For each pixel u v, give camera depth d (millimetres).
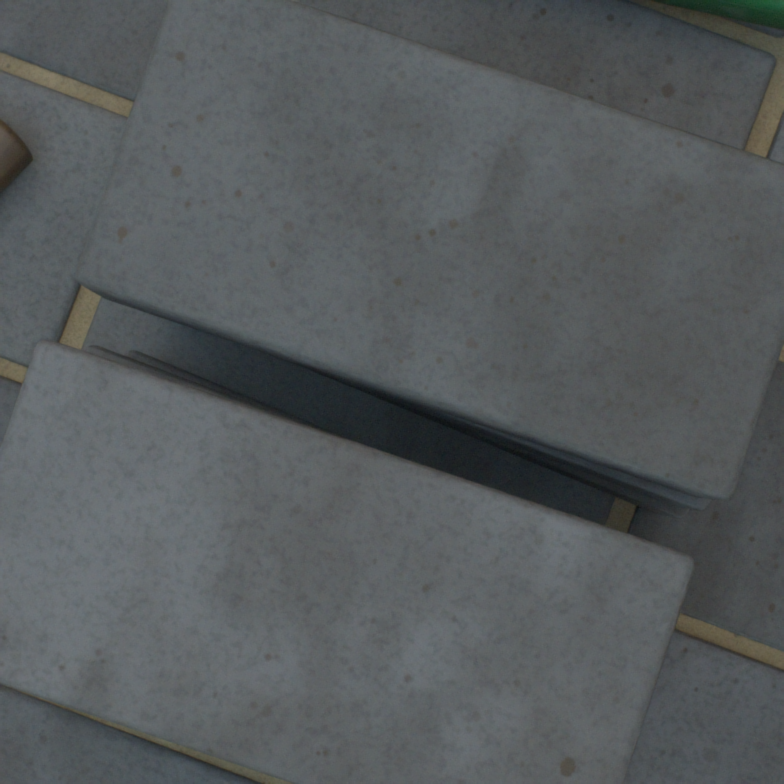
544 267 579
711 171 580
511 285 579
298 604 576
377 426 728
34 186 732
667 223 580
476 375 578
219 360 729
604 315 579
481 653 575
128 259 580
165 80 581
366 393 729
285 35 582
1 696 725
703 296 579
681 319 578
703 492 579
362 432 728
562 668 575
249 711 575
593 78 733
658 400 578
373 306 579
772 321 578
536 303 579
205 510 577
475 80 581
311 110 581
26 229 731
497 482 727
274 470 577
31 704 725
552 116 581
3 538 577
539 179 580
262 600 576
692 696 724
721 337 578
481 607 576
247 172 580
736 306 579
